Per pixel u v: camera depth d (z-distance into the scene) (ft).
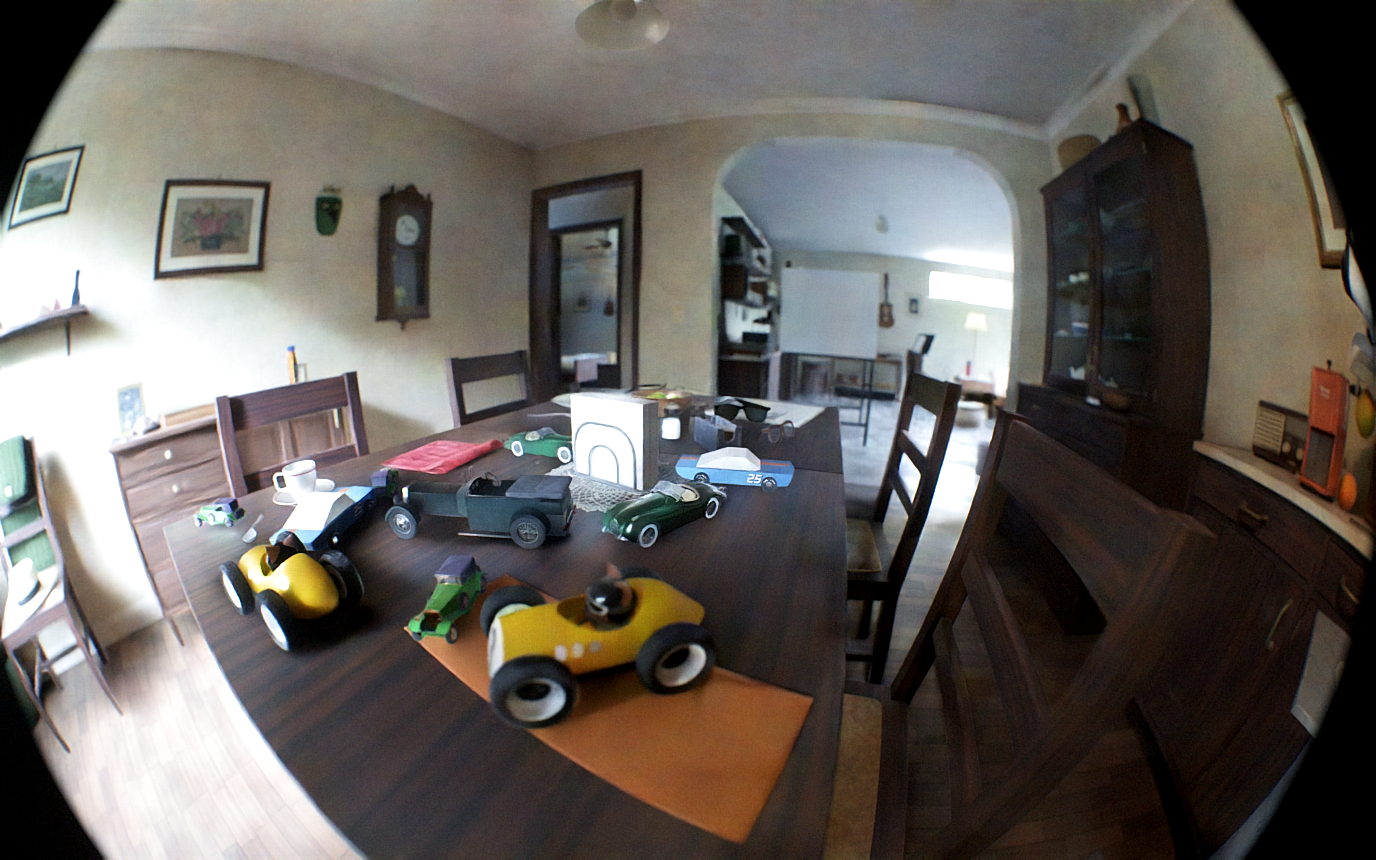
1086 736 0.477
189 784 1.062
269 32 2.320
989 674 3.421
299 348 5.203
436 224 7.488
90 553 1.595
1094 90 3.212
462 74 5.736
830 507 1.894
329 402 2.752
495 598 0.902
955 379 19.249
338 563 0.961
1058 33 2.556
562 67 6.126
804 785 0.605
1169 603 0.385
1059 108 4.426
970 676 3.467
